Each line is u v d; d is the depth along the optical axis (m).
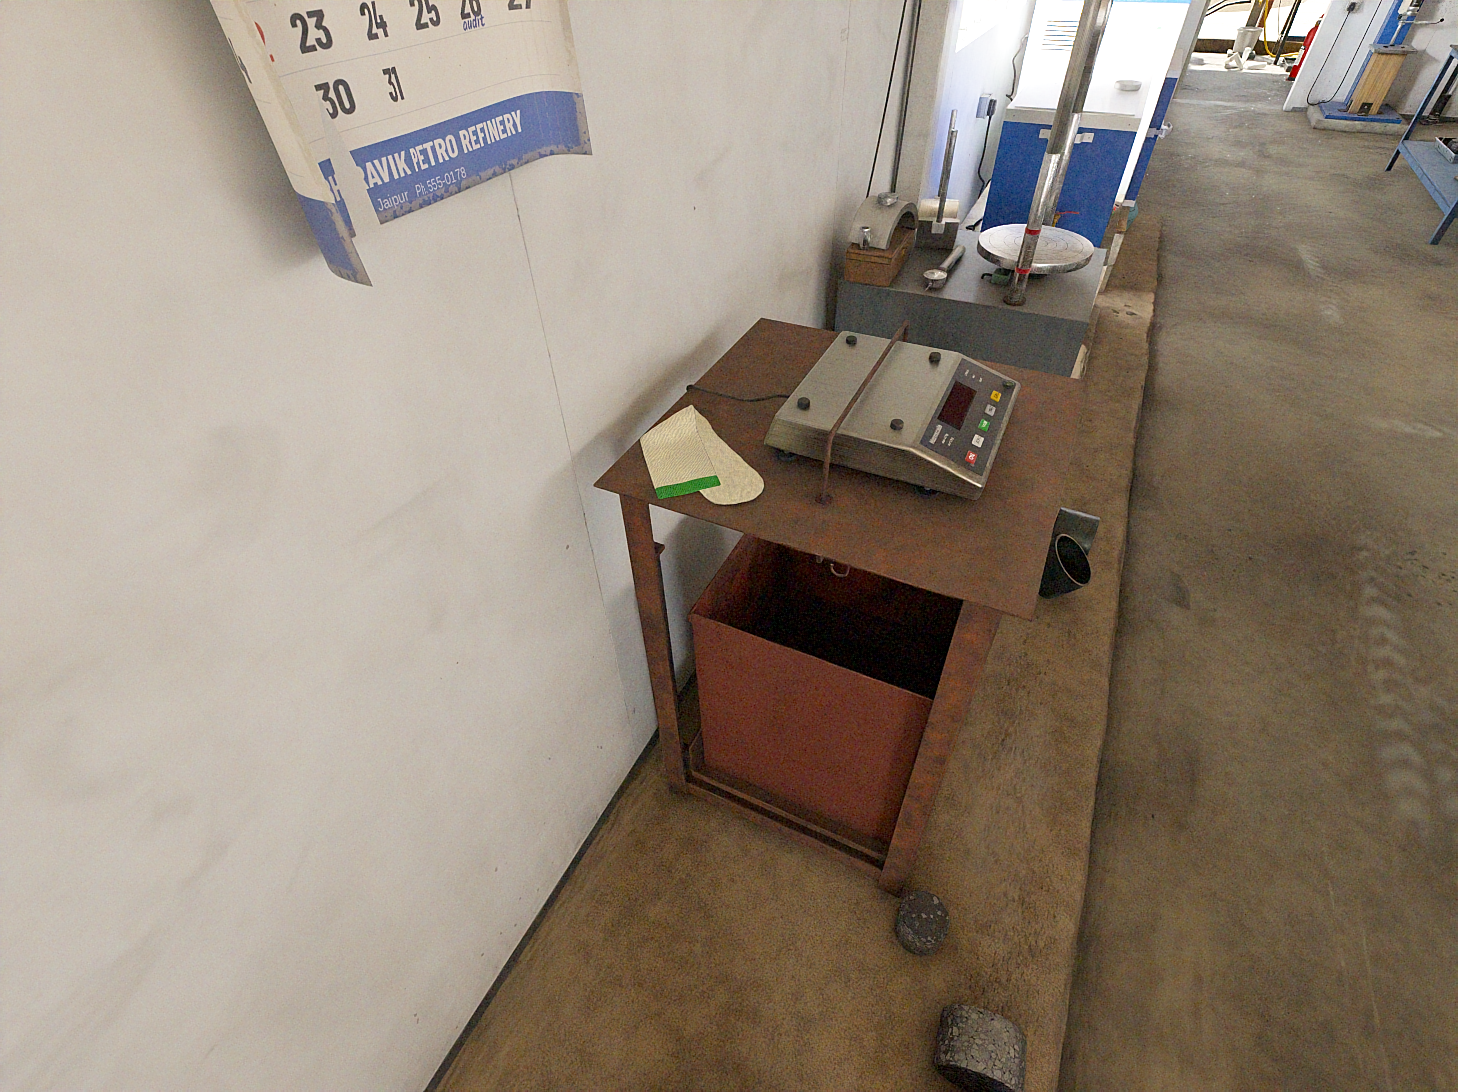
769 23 1.272
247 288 0.598
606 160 0.973
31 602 0.524
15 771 0.546
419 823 1.019
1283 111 6.848
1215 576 2.319
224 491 0.629
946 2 1.929
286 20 0.566
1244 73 8.202
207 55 0.526
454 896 1.158
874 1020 1.344
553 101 0.806
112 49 0.476
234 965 0.791
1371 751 1.846
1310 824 1.708
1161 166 5.628
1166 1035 1.403
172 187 0.529
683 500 0.999
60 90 0.459
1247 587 2.281
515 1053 1.318
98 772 0.601
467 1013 1.312
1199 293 3.898
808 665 1.222
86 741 0.586
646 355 1.216
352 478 0.747
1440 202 4.365
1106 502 2.447
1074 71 1.392
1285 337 3.506
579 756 1.427
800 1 1.355
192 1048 0.771
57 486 0.518
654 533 1.445
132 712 0.612
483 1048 1.325
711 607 1.371
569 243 0.952
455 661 0.988
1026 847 1.579
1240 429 2.932
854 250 1.783
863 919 1.476
